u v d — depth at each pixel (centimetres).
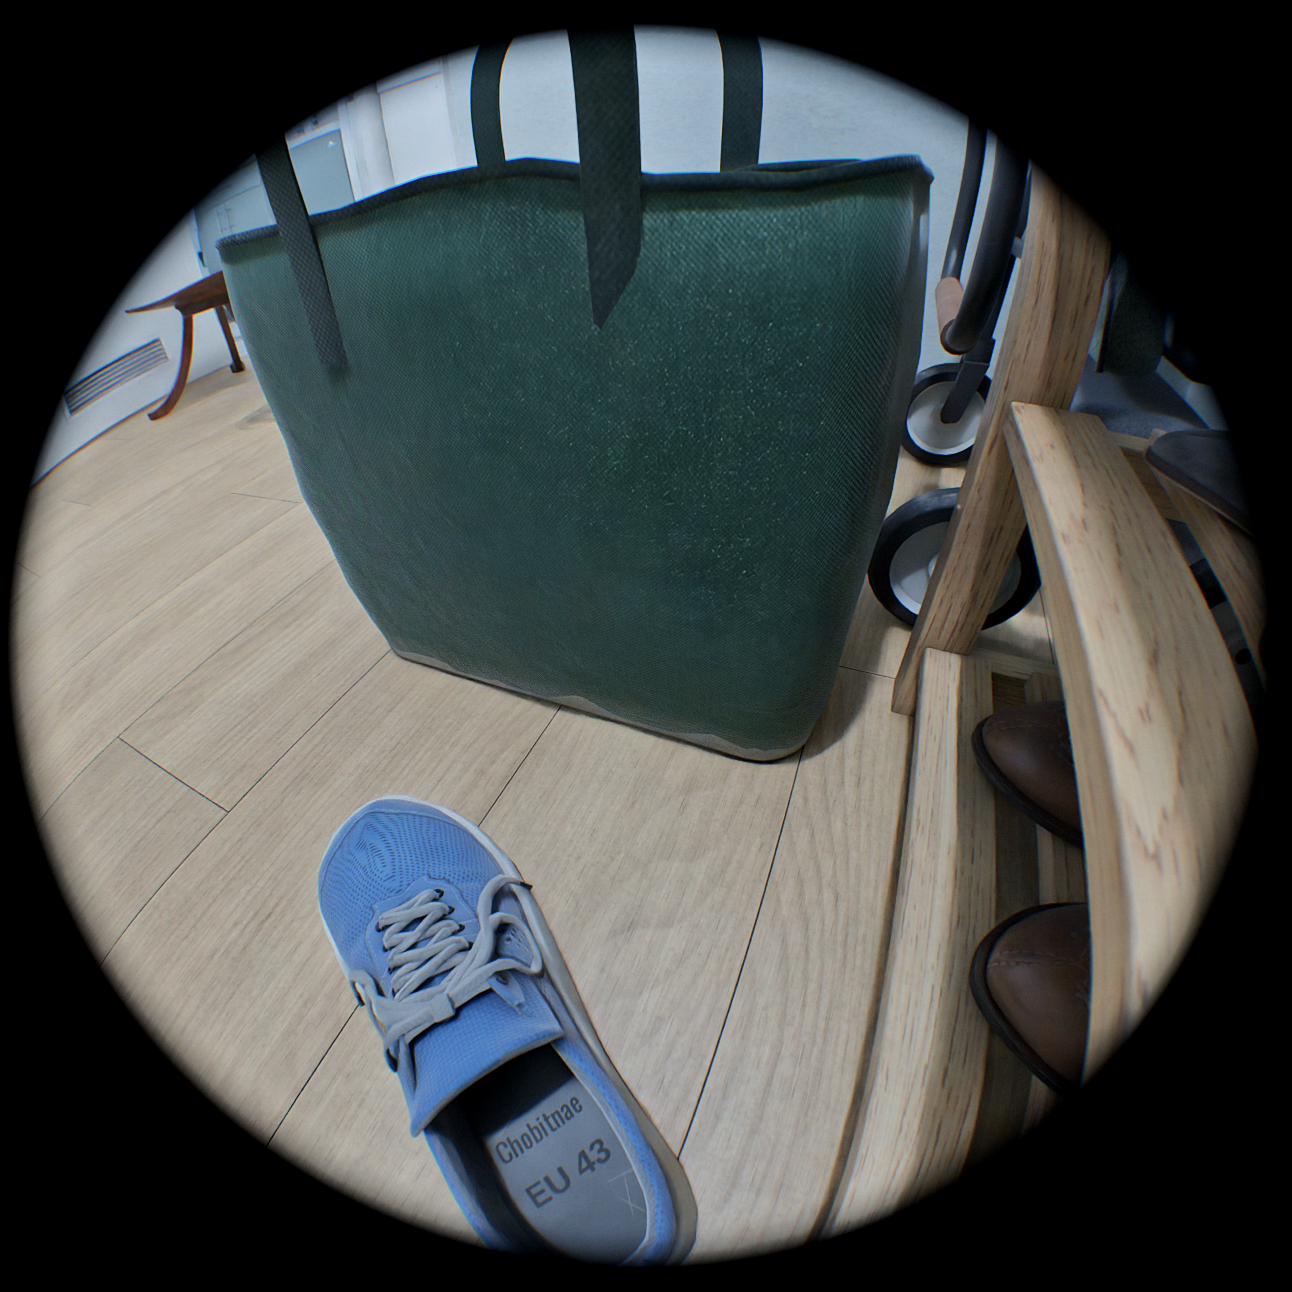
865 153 59.1
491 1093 22.9
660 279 19.9
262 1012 28.0
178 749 43.4
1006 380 24.7
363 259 23.9
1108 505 17.2
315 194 219.5
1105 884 8.9
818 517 24.7
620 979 29.2
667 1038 26.8
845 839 34.5
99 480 100.6
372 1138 23.3
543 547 31.6
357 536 39.1
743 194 17.5
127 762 42.5
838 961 29.0
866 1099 19.0
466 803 38.4
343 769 41.1
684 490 25.2
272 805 38.9
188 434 114.3
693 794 37.8
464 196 20.7
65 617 61.1
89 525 82.8
